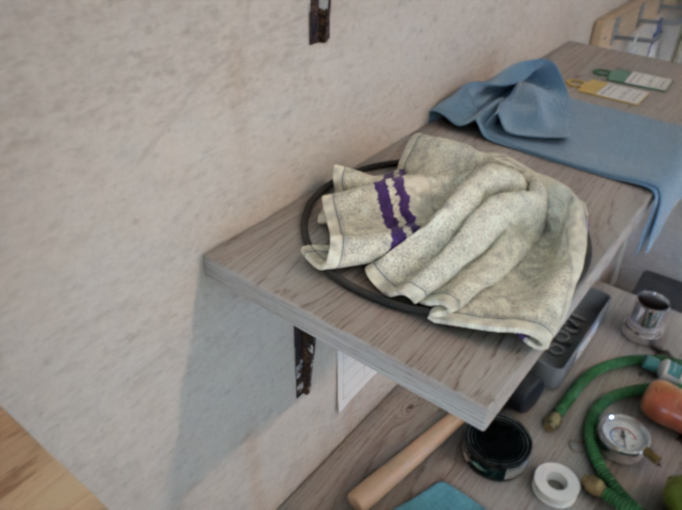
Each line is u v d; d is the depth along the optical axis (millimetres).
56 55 323
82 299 395
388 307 420
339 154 566
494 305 402
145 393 476
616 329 1004
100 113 356
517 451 771
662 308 970
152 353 466
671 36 1553
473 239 424
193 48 392
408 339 395
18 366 375
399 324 406
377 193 486
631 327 972
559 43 919
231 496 640
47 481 216
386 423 842
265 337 581
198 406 537
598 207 534
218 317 513
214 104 423
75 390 418
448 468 784
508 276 438
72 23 323
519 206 441
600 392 892
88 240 382
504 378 368
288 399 660
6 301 352
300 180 533
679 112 715
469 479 771
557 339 962
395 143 633
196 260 467
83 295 395
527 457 760
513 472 759
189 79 398
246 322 548
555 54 886
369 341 393
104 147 367
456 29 654
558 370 868
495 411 363
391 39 564
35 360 383
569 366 897
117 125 368
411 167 539
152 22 361
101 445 458
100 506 208
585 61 862
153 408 490
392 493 754
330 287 437
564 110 693
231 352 546
